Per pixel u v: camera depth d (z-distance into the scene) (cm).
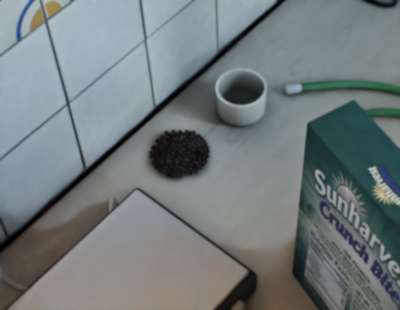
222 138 115.2
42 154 102.8
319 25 127.5
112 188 111.0
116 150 114.8
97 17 97.0
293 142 114.3
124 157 114.0
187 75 120.8
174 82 119.0
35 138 99.9
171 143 113.4
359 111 78.6
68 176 110.2
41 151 102.3
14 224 106.2
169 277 97.0
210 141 115.0
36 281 98.3
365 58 123.0
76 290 96.5
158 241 100.0
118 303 95.3
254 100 118.6
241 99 118.8
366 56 123.3
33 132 99.2
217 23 120.0
